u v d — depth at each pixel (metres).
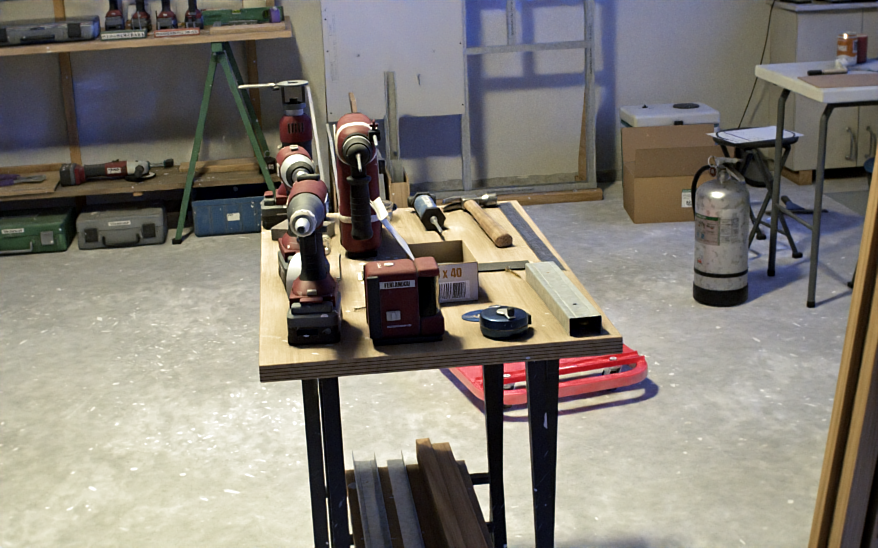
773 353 4.017
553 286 2.072
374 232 2.360
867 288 1.853
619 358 3.774
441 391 3.851
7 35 5.247
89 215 5.577
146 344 4.363
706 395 3.726
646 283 4.748
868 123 6.001
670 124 5.853
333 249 2.441
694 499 3.120
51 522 3.153
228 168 5.690
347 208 2.345
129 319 4.624
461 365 1.905
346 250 2.430
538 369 2.074
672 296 4.592
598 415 3.628
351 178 2.257
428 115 5.807
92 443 3.598
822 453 3.325
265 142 5.941
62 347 4.371
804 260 4.927
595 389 3.639
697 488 3.174
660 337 4.201
